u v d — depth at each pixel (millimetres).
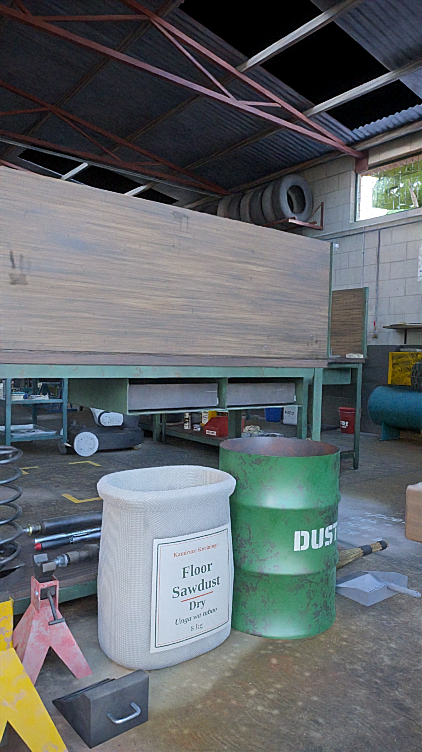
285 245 2148
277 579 1642
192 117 6382
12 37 5388
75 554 1748
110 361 1695
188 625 1473
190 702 1334
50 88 6193
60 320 1591
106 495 1461
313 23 4515
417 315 5939
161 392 1932
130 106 6321
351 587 1935
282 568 1639
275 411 7295
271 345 2126
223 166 7500
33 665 1371
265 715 1292
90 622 1719
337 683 1428
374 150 6367
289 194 7076
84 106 6502
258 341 2082
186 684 1406
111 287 1687
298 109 5878
